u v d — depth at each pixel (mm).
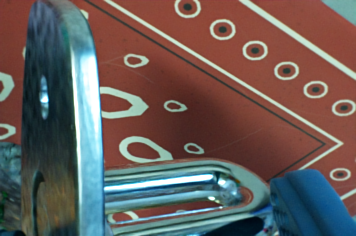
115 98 258
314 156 272
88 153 83
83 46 84
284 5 207
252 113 254
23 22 230
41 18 100
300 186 104
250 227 117
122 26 225
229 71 236
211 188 134
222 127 264
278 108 250
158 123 268
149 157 290
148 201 127
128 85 251
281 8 208
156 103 257
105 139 283
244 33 220
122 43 232
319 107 246
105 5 218
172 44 229
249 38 221
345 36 215
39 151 110
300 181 106
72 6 93
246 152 277
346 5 204
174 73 241
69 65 83
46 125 102
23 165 131
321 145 265
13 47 242
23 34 235
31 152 119
